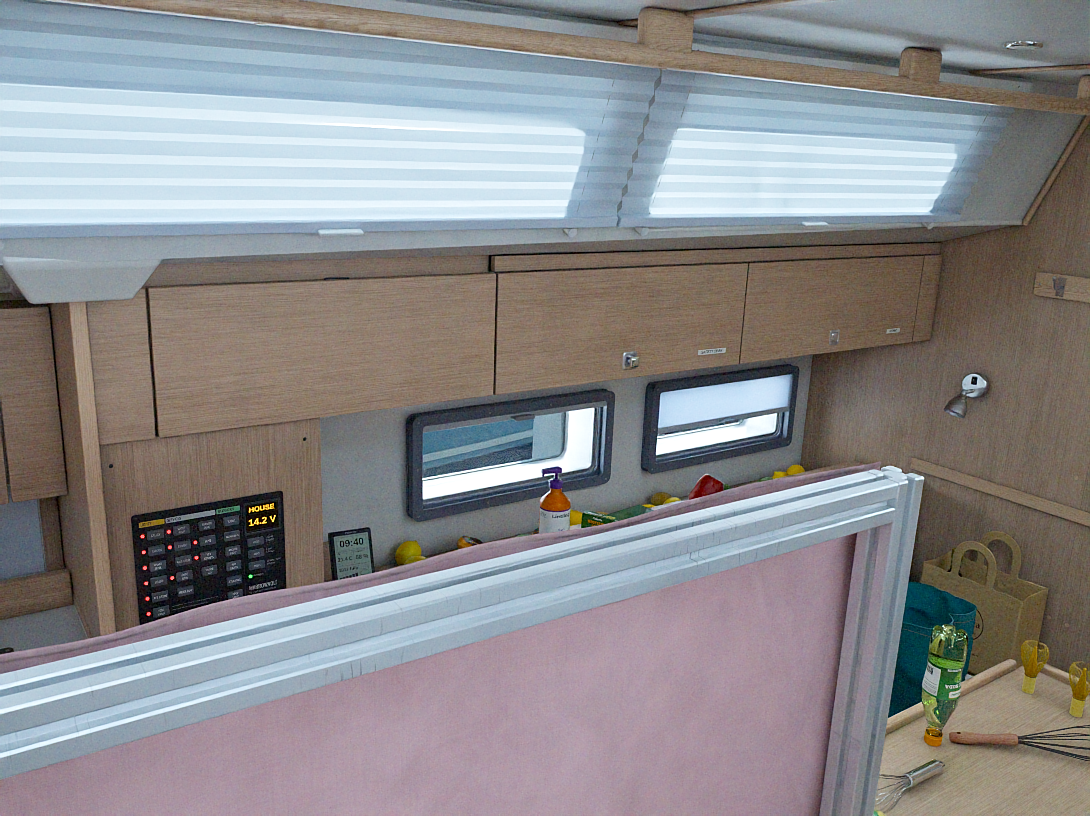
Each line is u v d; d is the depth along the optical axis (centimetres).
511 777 76.7
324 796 66.8
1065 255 237.4
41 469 163.3
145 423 150.1
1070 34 142.2
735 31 153.5
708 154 173.0
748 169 180.8
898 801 160.6
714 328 219.1
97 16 111.2
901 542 91.2
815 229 204.5
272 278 159.8
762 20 140.8
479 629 63.6
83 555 160.6
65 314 144.5
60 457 164.6
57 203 121.9
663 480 281.1
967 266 259.4
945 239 260.8
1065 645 249.2
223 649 54.0
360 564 195.3
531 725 76.2
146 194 126.8
